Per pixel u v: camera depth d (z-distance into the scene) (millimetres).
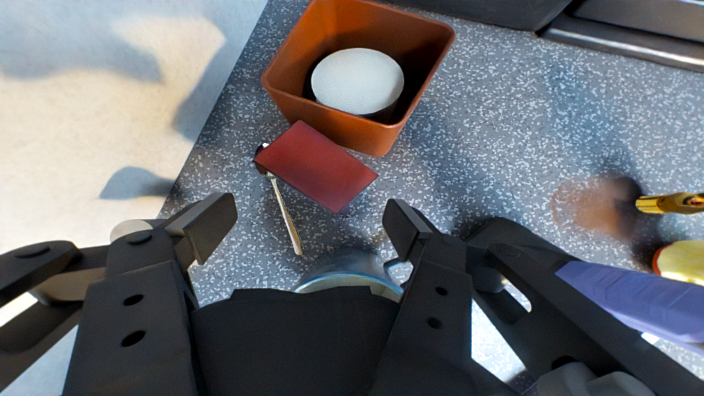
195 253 73
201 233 74
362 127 141
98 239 164
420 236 78
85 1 111
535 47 211
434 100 208
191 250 71
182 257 67
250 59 216
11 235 120
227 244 200
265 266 197
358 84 155
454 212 198
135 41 136
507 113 206
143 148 168
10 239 121
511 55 211
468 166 202
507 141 203
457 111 207
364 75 155
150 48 145
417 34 148
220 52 196
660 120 202
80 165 136
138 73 145
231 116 211
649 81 206
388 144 165
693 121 202
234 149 208
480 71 210
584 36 200
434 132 206
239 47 214
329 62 159
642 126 202
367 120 130
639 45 197
